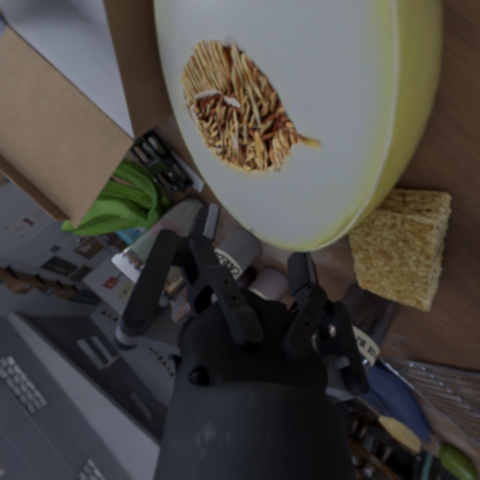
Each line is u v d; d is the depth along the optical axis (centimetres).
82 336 808.0
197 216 16.2
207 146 16.0
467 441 42.1
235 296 12.3
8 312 531.7
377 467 441.0
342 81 6.7
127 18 14.7
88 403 526.2
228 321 11.7
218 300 12.2
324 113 7.6
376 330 25.2
